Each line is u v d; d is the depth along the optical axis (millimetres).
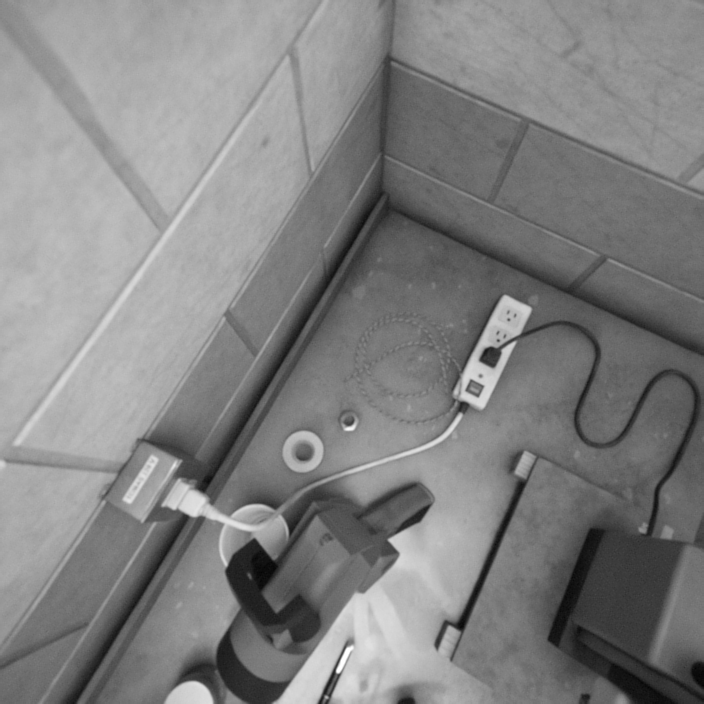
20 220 310
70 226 346
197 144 428
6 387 363
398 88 773
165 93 368
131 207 390
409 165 923
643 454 913
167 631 836
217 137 448
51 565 545
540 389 941
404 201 1025
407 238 1017
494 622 795
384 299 984
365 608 846
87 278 383
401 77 752
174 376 589
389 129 861
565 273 974
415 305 981
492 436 918
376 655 829
